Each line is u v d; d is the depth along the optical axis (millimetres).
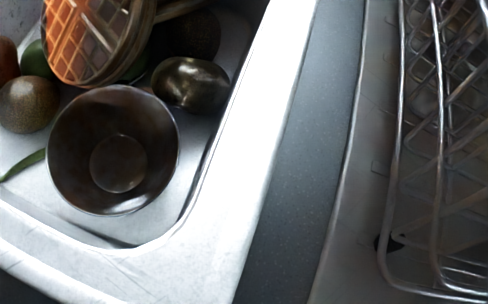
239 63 473
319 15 270
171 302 173
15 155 375
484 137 250
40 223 178
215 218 194
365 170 217
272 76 235
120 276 173
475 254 207
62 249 172
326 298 183
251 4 475
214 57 441
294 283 190
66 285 164
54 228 188
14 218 172
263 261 192
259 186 204
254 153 212
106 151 389
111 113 382
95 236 338
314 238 201
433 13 183
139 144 399
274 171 213
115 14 292
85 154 377
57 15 334
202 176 205
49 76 393
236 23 501
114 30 298
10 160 371
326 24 268
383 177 217
